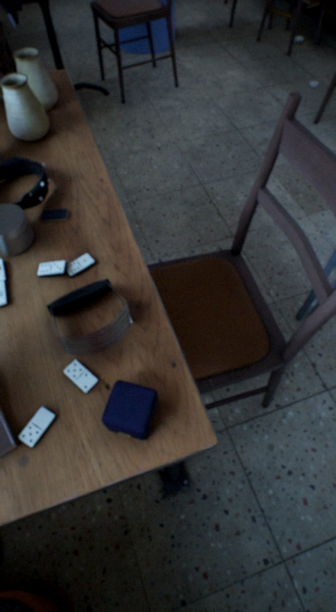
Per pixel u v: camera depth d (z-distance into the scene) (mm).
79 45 2745
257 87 2335
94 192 693
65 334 526
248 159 1922
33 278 583
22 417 462
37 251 614
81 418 460
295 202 1734
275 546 992
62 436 448
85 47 2722
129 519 1035
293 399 1216
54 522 1034
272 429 1164
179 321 857
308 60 2533
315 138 623
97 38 2201
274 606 921
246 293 900
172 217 1694
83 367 489
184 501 1058
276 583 947
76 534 1017
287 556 979
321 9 2489
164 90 2336
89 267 593
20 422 458
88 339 477
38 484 419
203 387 783
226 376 795
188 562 976
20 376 492
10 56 2056
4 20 3073
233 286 911
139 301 555
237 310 870
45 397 476
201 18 2980
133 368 495
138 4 1964
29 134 764
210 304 880
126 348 512
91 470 426
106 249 613
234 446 1138
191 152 1964
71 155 759
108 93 2313
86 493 414
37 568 975
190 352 813
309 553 981
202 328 845
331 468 1097
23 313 547
